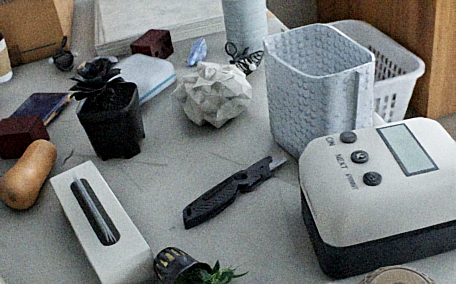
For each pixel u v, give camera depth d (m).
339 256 0.493
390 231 0.482
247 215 0.617
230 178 0.651
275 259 0.554
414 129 0.529
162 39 0.980
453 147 0.496
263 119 0.785
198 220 0.610
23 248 0.614
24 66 1.090
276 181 0.662
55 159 0.740
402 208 0.468
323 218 0.477
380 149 0.509
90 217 0.566
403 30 1.947
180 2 1.177
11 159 0.786
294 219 0.601
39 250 0.608
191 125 0.797
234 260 0.561
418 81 1.957
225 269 0.513
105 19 1.157
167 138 0.776
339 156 0.509
